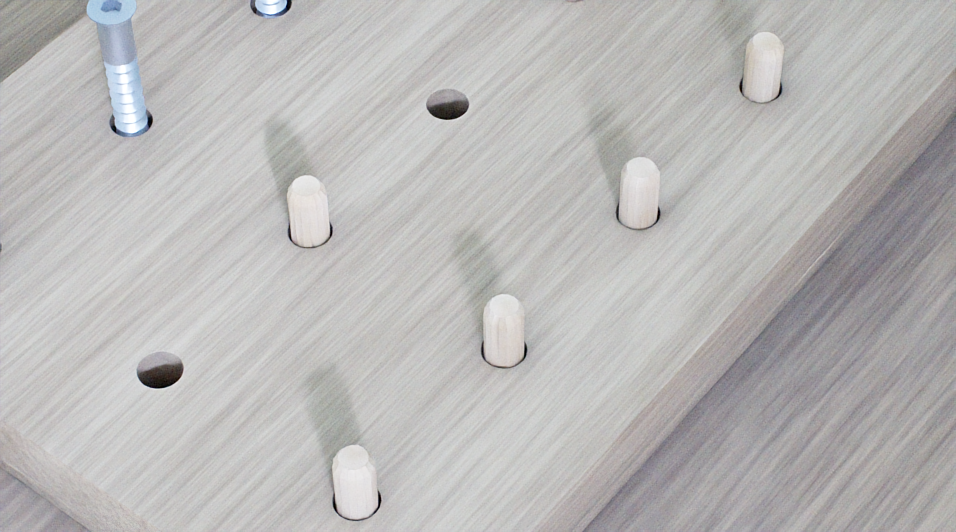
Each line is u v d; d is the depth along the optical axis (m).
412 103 0.524
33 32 0.567
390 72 0.530
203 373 0.478
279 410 0.473
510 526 0.455
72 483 0.469
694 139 0.517
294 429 0.470
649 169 0.493
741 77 0.529
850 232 0.527
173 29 0.538
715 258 0.496
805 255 0.509
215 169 0.512
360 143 0.517
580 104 0.524
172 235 0.501
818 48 0.534
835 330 0.511
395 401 0.474
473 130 0.519
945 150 0.543
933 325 0.512
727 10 0.542
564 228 0.502
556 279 0.493
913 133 0.529
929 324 0.512
